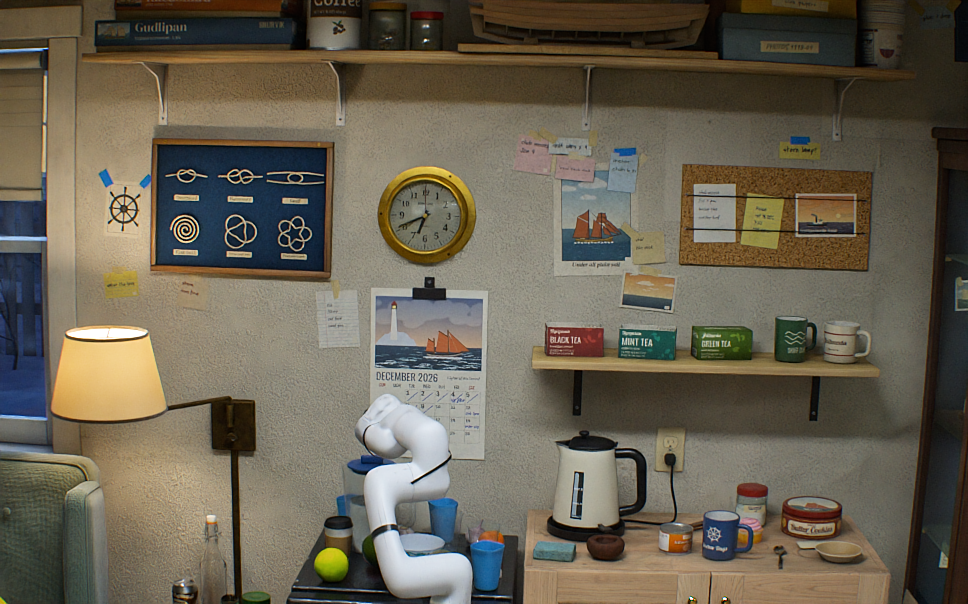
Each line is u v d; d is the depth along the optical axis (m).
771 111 3.106
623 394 3.220
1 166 3.235
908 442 3.202
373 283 3.212
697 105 3.113
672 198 3.148
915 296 3.150
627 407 3.224
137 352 2.880
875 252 3.140
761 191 3.124
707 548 2.886
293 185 3.176
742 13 2.819
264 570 3.331
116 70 3.169
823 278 3.156
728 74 3.099
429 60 2.890
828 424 3.206
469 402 3.237
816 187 3.116
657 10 2.859
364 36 3.084
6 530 3.034
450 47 3.070
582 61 2.848
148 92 3.173
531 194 3.163
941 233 3.071
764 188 3.123
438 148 3.159
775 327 3.067
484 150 3.154
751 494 3.102
